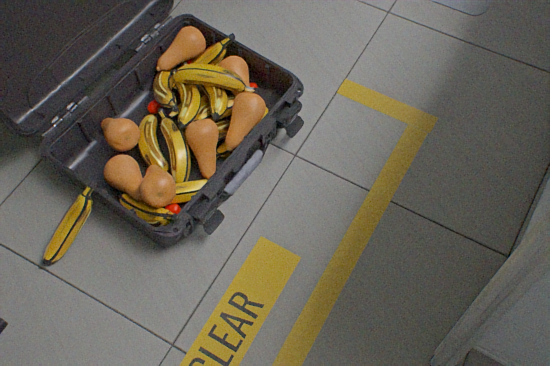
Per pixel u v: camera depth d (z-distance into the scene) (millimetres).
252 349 1121
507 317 912
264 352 1119
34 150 1333
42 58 1235
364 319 1145
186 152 1254
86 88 1286
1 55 1173
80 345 1132
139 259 1208
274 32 1483
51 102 1259
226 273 1192
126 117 1359
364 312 1151
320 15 1505
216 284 1181
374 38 1467
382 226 1234
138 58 1327
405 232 1227
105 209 1262
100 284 1186
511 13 1493
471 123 1347
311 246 1216
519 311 916
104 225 1245
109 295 1175
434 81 1403
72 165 1302
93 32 1296
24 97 1234
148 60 1350
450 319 1143
